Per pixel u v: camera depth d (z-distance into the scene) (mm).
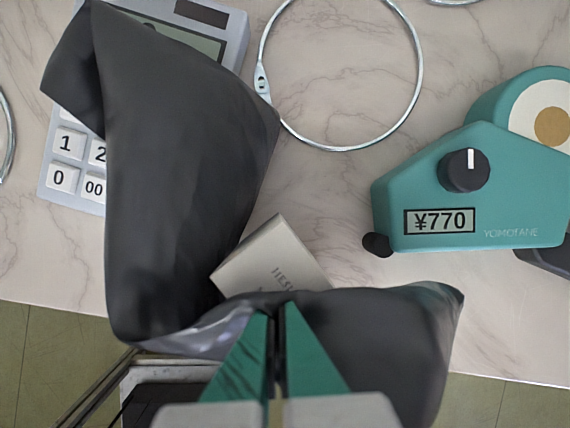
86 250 225
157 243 127
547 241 197
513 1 228
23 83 217
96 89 167
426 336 101
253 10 221
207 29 195
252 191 184
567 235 206
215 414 52
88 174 204
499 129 192
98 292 227
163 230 129
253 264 118
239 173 169
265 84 222
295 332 86
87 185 204
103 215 212
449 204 193
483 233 195
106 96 146
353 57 226
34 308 1110
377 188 211
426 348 99
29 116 218
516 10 229
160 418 51
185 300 132
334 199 230
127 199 127
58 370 1125
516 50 230
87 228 224
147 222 127
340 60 225
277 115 207
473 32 228
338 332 104
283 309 105
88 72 165
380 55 226
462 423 1201
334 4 223
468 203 194
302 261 118
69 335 1120
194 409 53
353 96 227
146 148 134
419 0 225
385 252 200
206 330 101
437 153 192
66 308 226
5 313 1106
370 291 110
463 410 1198
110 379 878
